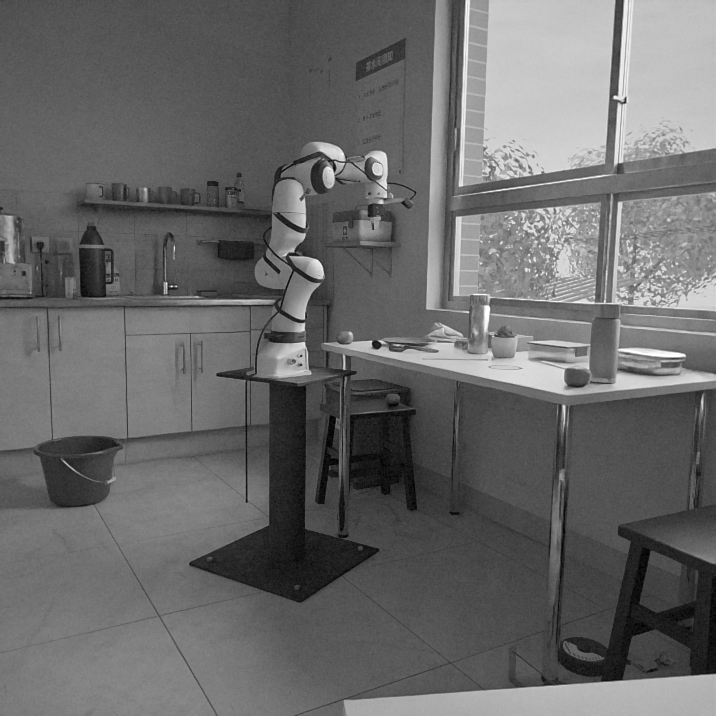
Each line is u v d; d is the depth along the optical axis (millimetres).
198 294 4016
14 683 1655
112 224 3829
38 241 3641
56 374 3254
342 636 1896
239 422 3755
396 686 1671
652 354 1855
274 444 2304
